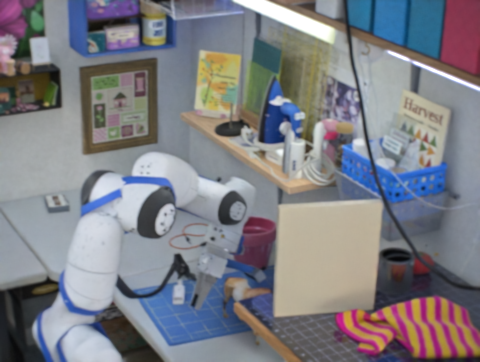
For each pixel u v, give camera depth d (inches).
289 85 112.84
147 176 85.43
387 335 80.23
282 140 104.91
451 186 90.97
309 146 105.55
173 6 111.20
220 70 117.01
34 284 120.22
